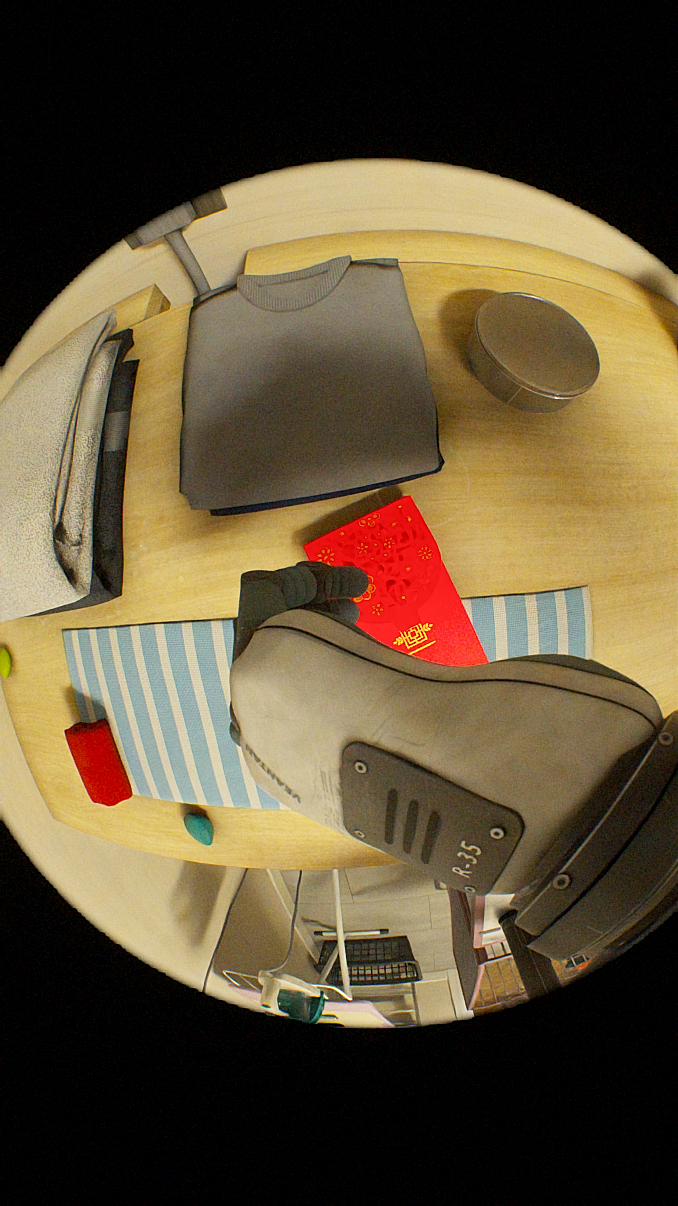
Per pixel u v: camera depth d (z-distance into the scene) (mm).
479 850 65
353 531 302
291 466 284
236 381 281
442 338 315
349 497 323
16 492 197
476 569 328
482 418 321
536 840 60
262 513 322
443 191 211
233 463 277
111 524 299
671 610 336
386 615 292
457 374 318
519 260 308
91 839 417
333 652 90
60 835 334
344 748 81
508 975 1424
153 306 317
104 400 256
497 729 69
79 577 245
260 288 282
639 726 60
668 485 328
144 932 374
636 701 64
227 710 328
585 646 331
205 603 325
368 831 86
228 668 326
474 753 69
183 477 277
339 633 95
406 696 81
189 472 275
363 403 283
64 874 270
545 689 69
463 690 77
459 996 1049
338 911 1086
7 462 206
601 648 336
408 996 1140
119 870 447
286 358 284
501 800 63
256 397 283
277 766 100
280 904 1195
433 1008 948
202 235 238
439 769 71
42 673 325
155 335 306
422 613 310
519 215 240
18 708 326
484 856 65
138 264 237
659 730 58
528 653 331
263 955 816
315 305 284
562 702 66
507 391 299
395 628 310
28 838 229
